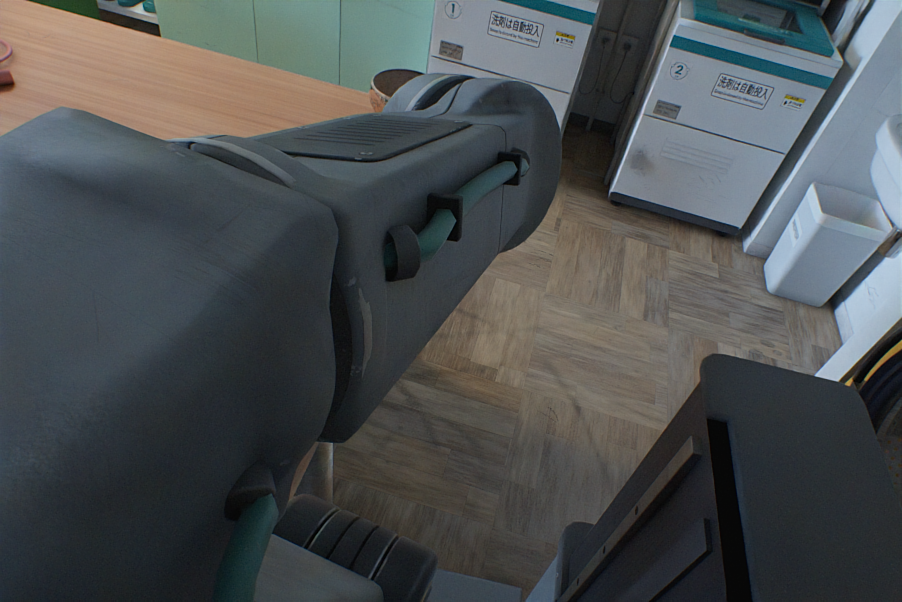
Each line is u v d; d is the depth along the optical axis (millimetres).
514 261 2277
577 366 1977
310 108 1308
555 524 1594
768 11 2292
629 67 2809
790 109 2149
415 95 294
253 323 89
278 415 105
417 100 290
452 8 2188
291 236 98
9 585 61
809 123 2275
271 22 2497
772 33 2006
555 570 530
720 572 260
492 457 1699
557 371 1949
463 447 1706
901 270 2049
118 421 73
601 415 1859
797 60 2036
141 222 94
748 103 2169
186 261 91
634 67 2803
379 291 132
